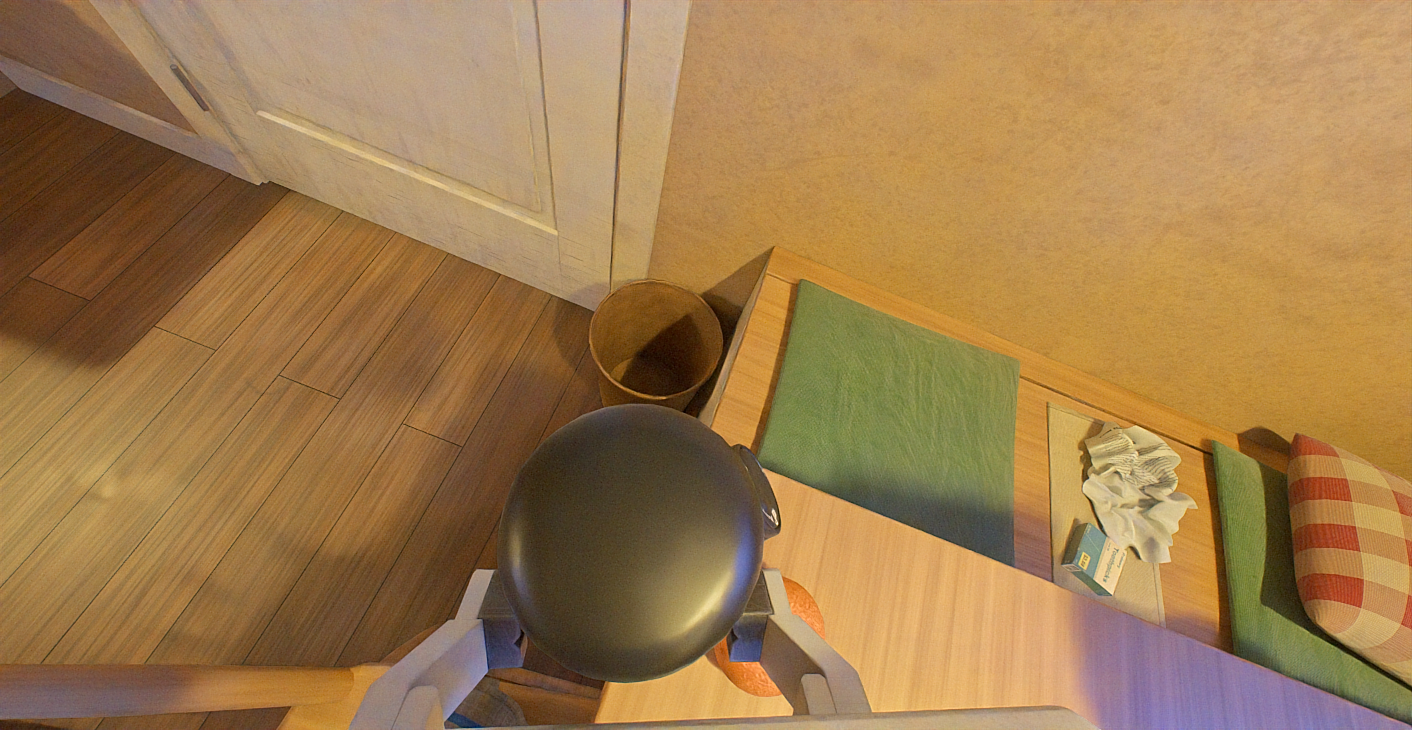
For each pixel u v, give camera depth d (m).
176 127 1.114
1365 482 0.687
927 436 0.688
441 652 0.116
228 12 0.803
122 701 0.294
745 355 0.735
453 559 0.958
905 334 0.759
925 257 0.754
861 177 0.677
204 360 1.017
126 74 1.017
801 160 0.685
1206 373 0.766
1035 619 0.349
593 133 0.763
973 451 0.695
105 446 0.927
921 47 0.528
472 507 1.000
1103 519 0.719
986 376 0.757
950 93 0.555
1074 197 0.607
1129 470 0.726
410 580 0.931
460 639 0.120
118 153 1.160
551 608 0.097
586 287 1.132
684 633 0.099
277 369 1.036
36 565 0.841
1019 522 0.709
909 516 0.642
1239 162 0.522
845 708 0.113
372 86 0.837
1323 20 0.418
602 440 0.108
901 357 0.736
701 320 0.996
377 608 0.905
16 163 1.107
